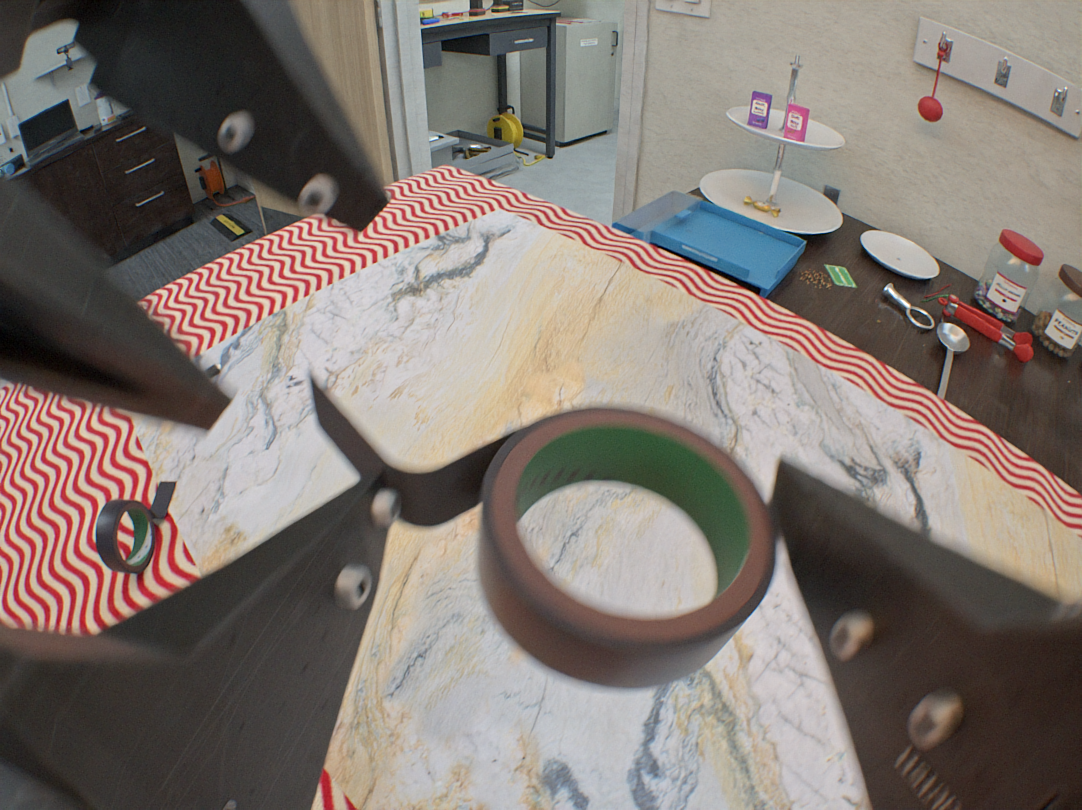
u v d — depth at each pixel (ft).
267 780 0.192
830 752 0.832
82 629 0.984
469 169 9.048
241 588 0.206
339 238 2.253
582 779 0.843
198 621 0.181
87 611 1.021
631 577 1.141
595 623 0.259
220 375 1.616
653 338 1.715
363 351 1.682
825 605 0.256
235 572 0.218
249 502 1.272
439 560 1.174
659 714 0.926
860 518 0.234
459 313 1.814
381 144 5.575
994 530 1.151
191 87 0.268
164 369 0.165
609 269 2.008
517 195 2.514
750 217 2.631
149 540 1.153
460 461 0.334
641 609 1.087
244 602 0.197
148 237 8.494
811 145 2.235
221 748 0.168
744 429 1.439
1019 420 1.668
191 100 0.274
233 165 0.297
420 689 0.967
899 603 0.195
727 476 0.344
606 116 11.243
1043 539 1.107
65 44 6.019
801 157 2.916
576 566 1.163
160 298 1.993
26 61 5.590
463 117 10.153
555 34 8.697
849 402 1.510
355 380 1.587
